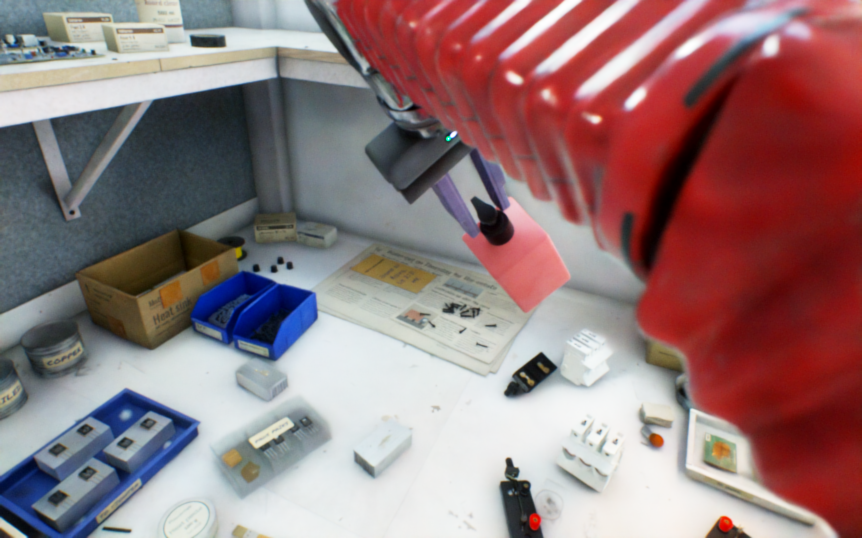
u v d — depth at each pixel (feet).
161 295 3.301
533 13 0.517
